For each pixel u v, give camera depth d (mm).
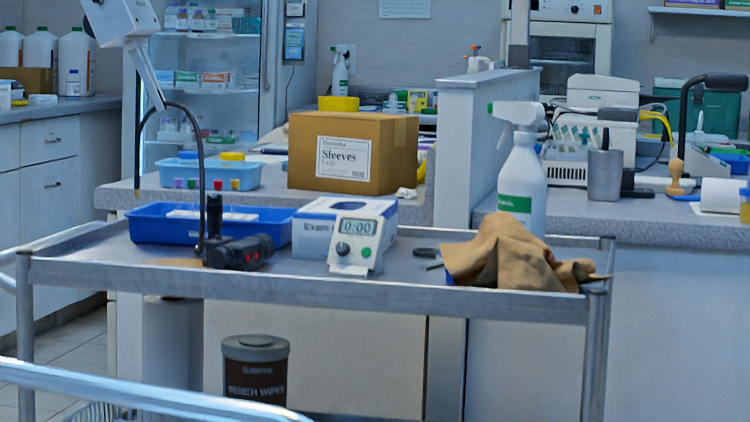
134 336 2481
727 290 2250
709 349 2268
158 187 2479
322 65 5719
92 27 1915
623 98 3347
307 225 1986
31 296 1840
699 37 5406
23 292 1832
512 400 2345
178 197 2430
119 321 2483
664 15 5422
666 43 5435
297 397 2435
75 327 5314
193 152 2505
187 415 1125
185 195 2427
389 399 2402
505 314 1711
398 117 2495
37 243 2054
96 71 5916
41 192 4874
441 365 2325
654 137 4822
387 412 2406
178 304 2127
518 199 2027
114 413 2094
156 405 1134
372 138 2437
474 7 5566
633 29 5453
